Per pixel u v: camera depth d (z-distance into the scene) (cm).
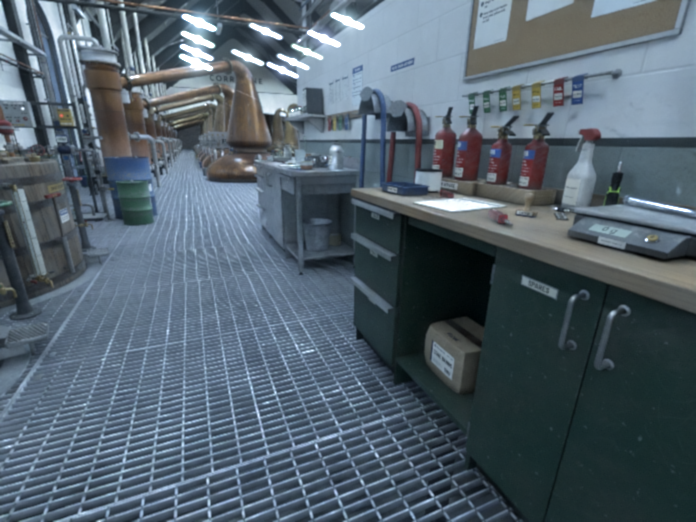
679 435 65.8
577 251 80.1
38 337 188.8
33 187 259.6
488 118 174.5
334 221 368.8
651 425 69.9
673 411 66.2
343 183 306.6
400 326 164.0
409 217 145.4
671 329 65.0
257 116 1040.3
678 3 103.3
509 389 103.0
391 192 169.3
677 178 109.1
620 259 74.8
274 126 3657.6
